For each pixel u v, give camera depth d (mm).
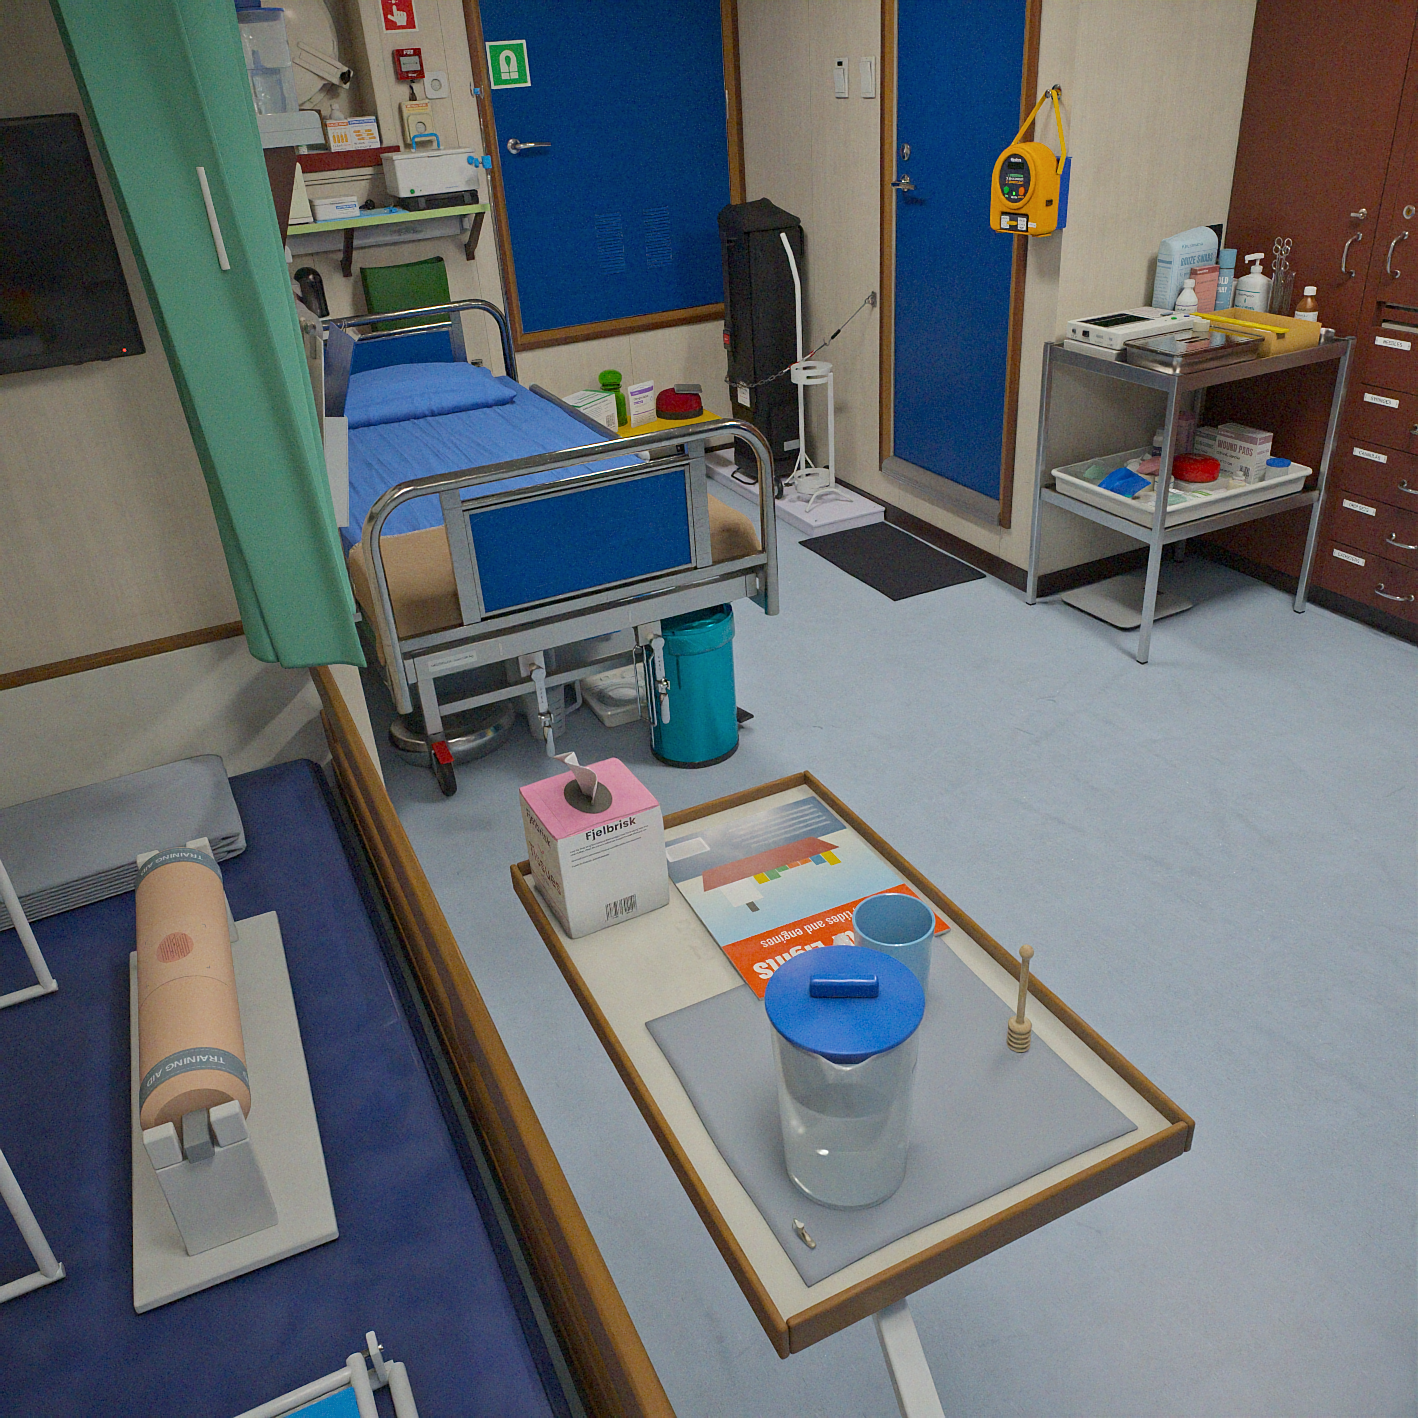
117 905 1808
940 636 3703
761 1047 1062
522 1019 2345
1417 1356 1648
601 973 1165
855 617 3865
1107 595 3828
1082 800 2875
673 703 3033
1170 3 3221
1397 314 3200
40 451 1913
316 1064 1490
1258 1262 1787
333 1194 1316
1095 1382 1646
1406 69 3011
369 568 2466
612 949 1195
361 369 4278
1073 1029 1056
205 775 1971
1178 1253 1809
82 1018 1592
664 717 2938
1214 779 2916
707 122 4782
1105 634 3640
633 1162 2025
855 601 3974
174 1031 1250
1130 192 3416
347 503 2189
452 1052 1557
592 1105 2141
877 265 4231
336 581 1710
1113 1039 2196
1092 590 3869
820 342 4720
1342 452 3456
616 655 3190
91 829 1864
